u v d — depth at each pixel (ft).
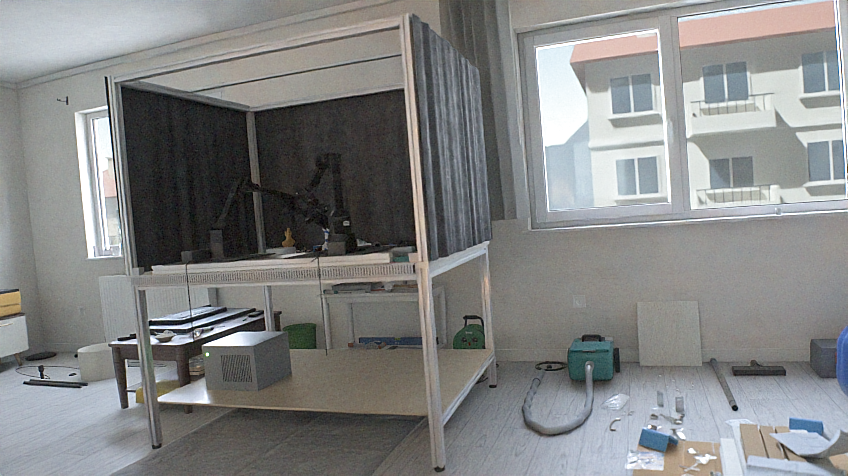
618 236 12.144
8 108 17.479
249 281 8.367
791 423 7.958
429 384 7.775
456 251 8.732
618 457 7.794
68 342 17.840
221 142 11.828
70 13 12.535
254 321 13.017
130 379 13.948
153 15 13.223
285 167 12.588
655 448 7.868
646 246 11.972
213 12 13.431
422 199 7.576
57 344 17.966
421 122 7.525
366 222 12.096
